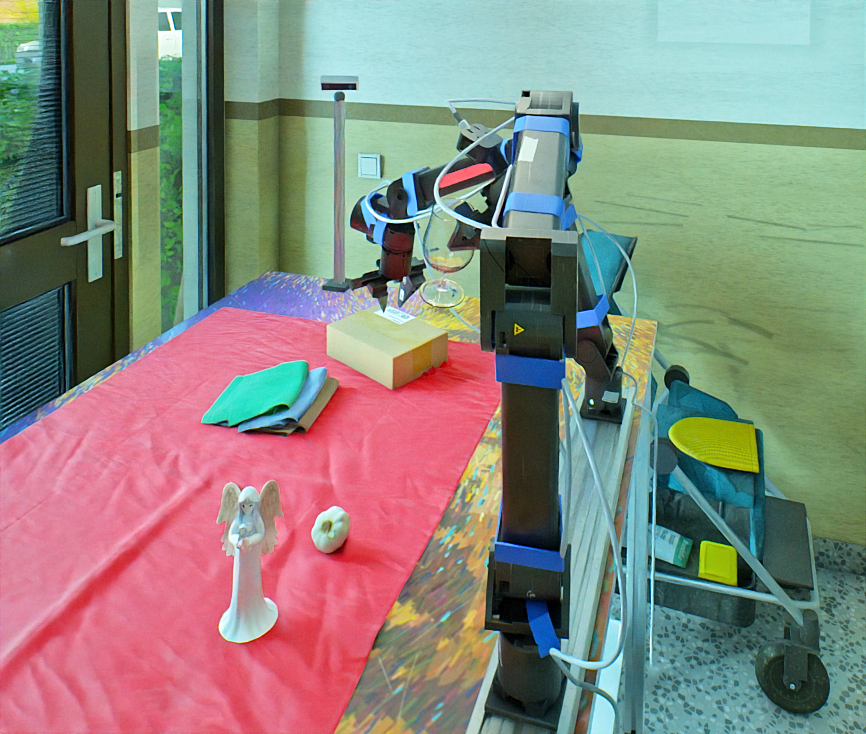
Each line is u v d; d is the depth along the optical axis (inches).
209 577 34.15
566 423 24.86
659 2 84.88
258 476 41.26
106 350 72.19
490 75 90.87
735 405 84.09
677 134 84.84
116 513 38.33
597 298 47.02
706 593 68.26
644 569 61.28
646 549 61.27
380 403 49.03
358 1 95.51
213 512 38.48
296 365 51.13
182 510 38.56
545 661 26.42
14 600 32.74
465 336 59.01
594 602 31.64
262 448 44.00
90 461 42.59
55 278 66.34
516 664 26.41
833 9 79.76
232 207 96.40
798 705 64.46
